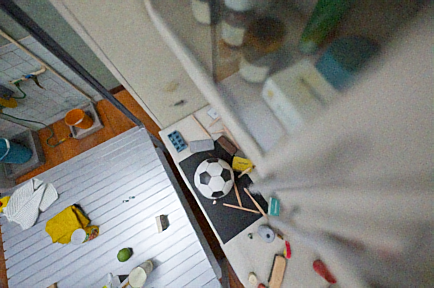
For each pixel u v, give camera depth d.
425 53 0.058
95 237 0.898
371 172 0.102
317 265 0.702
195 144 0.903
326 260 0.249
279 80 0.289
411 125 0.072
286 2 0.446
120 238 0.905
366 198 0.117
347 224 0.153
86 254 0.892
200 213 1.592
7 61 1.278
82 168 1.035
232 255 0.745
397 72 0.067
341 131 0.105
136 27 0.438
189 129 0.952
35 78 1.384
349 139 0.103
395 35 0.305
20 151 1.646
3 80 1.360
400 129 0.077
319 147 0.131
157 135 1.865
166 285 0.837
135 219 0.936
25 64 1.353
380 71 0.075
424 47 0.058
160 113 0.812
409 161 0.080
